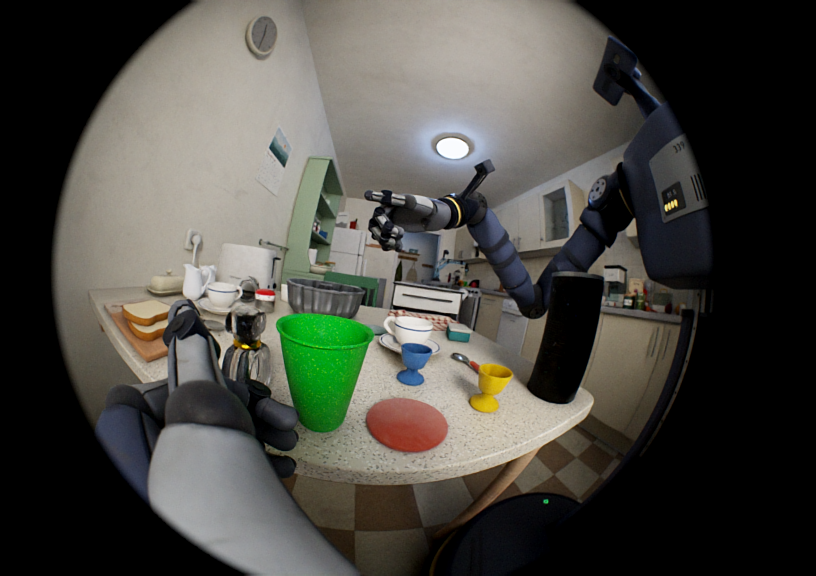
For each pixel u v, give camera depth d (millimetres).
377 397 210
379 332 486
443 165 2261
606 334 623
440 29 471
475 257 3172
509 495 295
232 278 614
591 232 235
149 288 269
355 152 2260
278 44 405
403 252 5874
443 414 181
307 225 1485
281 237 1377
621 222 169
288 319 159
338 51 734
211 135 421
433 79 961
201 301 340
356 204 4022
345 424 151
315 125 1390
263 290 473
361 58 816
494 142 1526
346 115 1537
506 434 130
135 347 85
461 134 1573
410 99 1241
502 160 1776
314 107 1218
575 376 154
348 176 3004
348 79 1046
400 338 377
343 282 1328
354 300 542
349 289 712
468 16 300
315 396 122
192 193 445
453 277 4183
